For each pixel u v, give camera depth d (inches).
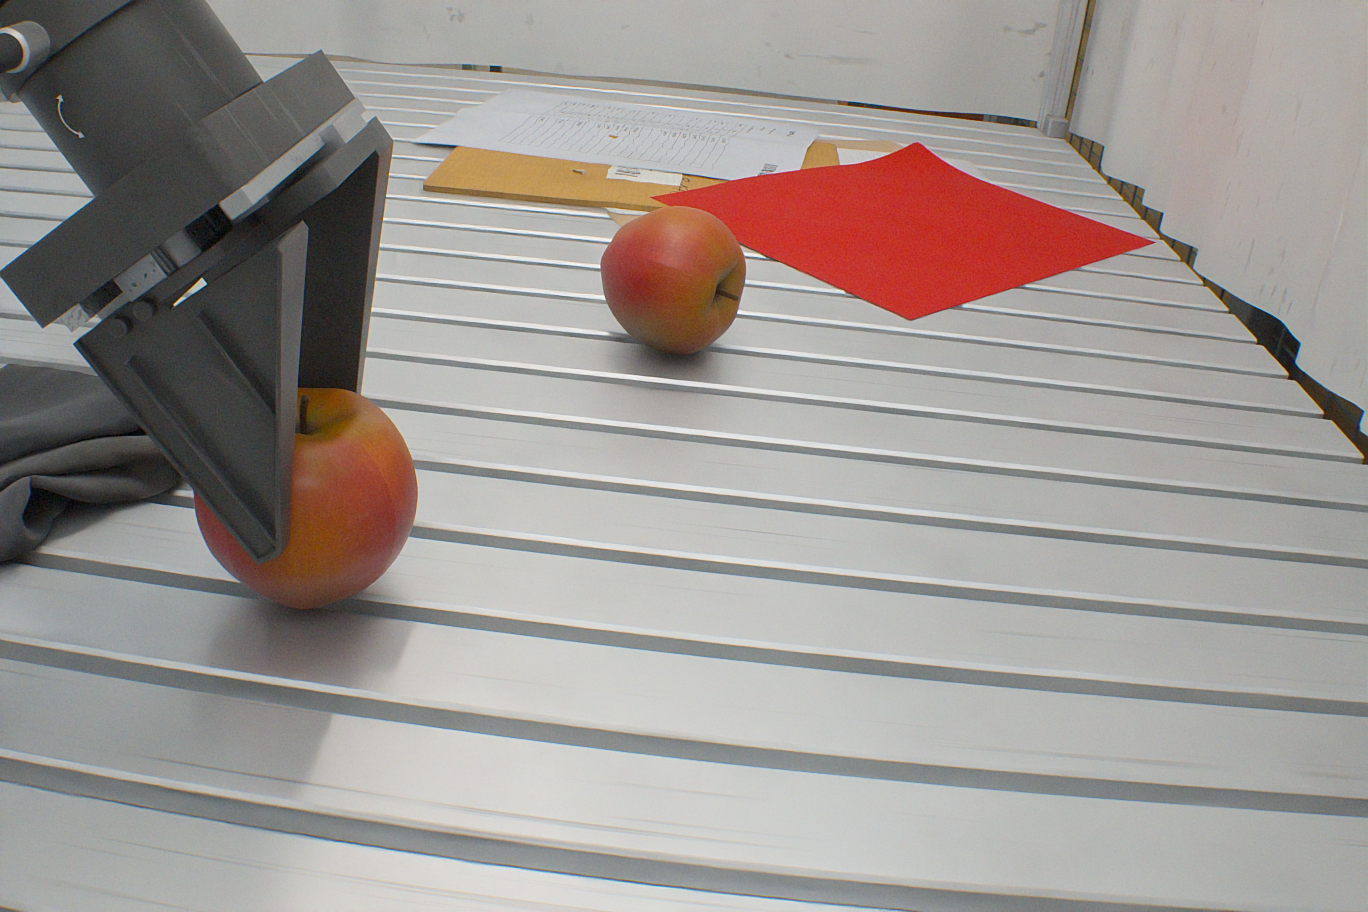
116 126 11.21
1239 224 27.32
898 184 33.45
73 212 26.89
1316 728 13.50
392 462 13.64
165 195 10.58
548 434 18.91
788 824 11.82
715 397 20.52
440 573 15.33
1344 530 17.82
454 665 13.71
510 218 28.38
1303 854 11.65
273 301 11.51
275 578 13.22
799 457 18.81
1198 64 31.60
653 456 18.51
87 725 12.23
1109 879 11.30
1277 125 25.86
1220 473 19.29
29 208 26.97
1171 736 13.29
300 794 11.67
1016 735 13.21
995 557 16.56
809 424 19.86
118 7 10.89
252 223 11.97
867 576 16.04
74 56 10.94
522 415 19.54
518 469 17.93
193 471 12.44
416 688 13.29
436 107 38.04
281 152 11.52
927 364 22.44
